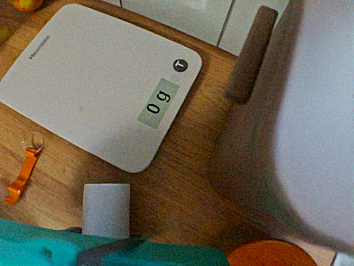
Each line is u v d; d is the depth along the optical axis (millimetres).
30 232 125
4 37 253
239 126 122
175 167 225
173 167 225
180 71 234
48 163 216
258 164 55
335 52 62
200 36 262
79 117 214
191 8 227
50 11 271
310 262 160
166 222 209
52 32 241
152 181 219
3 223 130
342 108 57
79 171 217
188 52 244
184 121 239
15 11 270
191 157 229
